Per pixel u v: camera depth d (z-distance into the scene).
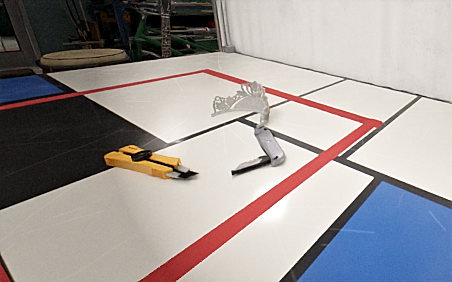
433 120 0.694
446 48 0.807
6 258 0.279
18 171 0.404
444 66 0.824
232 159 0.471
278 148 0.491
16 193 0.363
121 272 0.274
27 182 0.384
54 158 0.439
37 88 0.707
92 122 0.559
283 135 0.564
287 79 0.940
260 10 1.144
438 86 0.850
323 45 1.039
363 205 0.388
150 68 0.948
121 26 2.193
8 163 0.419
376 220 0.363
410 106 0.777
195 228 0.331
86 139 0.498
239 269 0.286
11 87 0.702
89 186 0.385
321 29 1.025
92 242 0.303
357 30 0.939
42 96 0.663
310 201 0.388
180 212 0.352
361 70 0.973
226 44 1.288
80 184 0.387
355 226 0.351
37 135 0.499
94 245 0.300
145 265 0.283
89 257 0.286
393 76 0.915
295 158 0.488
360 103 0.771
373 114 0.703
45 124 0.538
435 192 0.426
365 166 0.480
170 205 0.362
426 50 0.836
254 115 0.646
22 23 3.044
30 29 3.052
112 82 0.789
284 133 0.573
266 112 0.603
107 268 0.277
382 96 0.842
